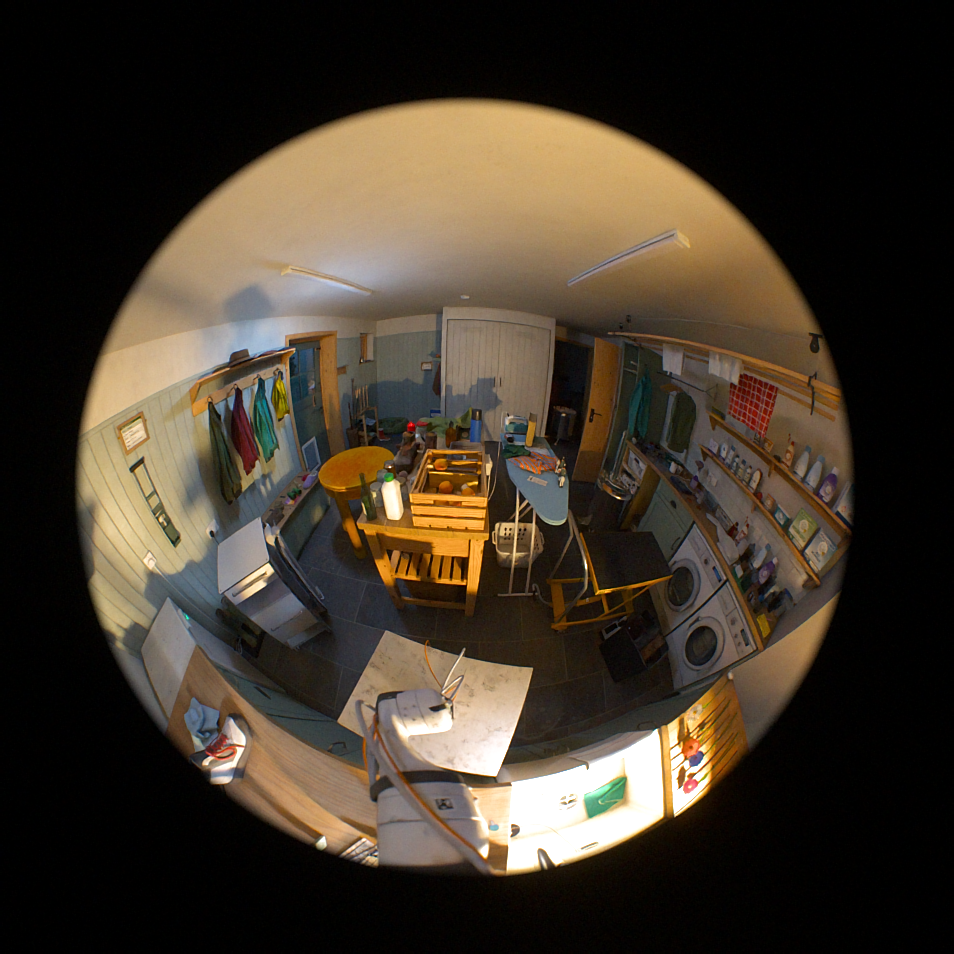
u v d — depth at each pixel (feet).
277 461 5.736
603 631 3.949
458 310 8.880
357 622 4.407
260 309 2.213
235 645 2.182
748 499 1.903
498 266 3.211
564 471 4.060
